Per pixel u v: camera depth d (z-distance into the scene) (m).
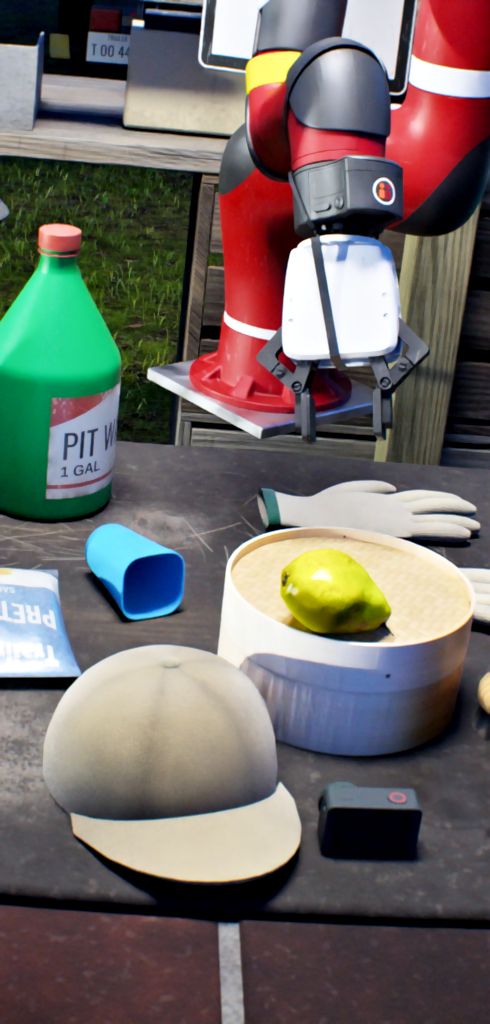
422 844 1.104
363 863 1.076
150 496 1.639
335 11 1.502
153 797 1.060
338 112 1.313
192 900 1.022
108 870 1.041
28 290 1.521
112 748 1.069
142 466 1.712
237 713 1.098
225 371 1.915
